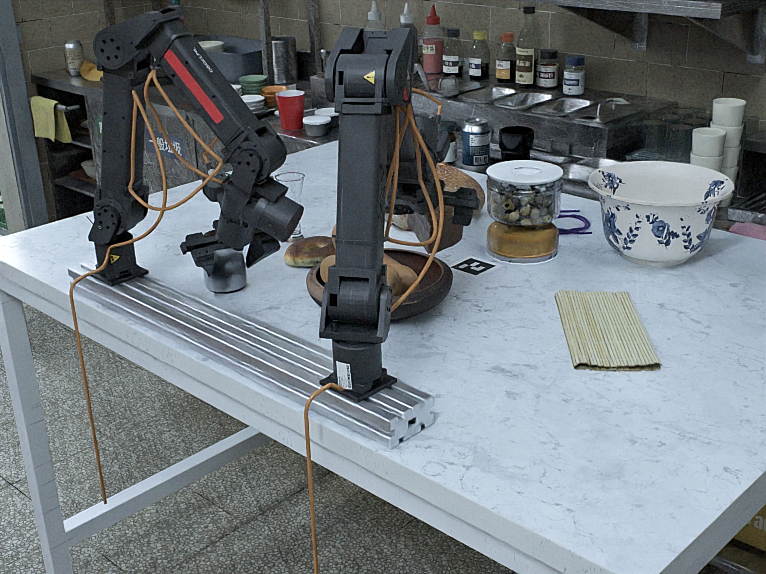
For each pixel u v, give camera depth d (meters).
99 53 1.411
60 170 3.719
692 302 1.542
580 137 2.330
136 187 1.534
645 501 1.076
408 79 2.785
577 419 1.234
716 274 1.640
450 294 1.595
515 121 2.445
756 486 1.115
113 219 1.519
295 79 3.300
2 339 1.928
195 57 1.398
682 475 1.118
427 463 1.154
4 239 1.888
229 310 1.465
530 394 1.294
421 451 1.178
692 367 1.350
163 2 3.860
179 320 1.438
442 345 1.430
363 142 1.171
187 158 3.057
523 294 1.588
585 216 1.917
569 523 1.044
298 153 2.382
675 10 2.008
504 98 2.547
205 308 1.474
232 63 3.279
